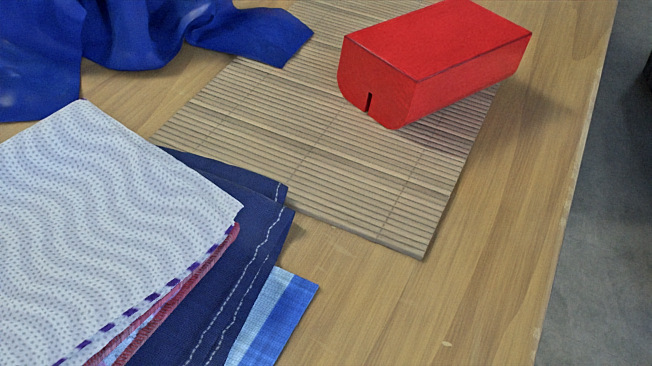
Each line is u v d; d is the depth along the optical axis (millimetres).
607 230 1509
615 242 1482
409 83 353
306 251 312
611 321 1316
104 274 256
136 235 271
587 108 415
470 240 324
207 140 366
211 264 281
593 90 432
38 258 260
